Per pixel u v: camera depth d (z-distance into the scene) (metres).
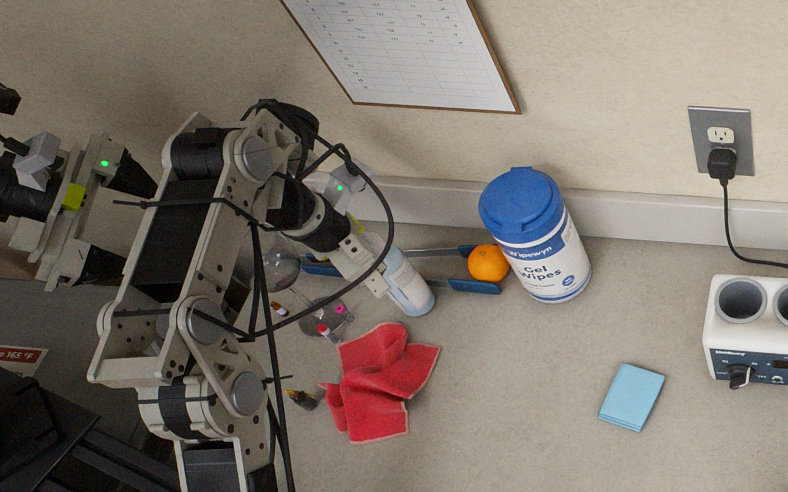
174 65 0.965
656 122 0.970
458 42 0.861
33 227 0.805
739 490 0.995
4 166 0.795
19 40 0.952
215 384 0.683
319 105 1.006
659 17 0.822
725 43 0.845
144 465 0.985
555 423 1.044
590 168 1.068
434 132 1.032
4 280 1.253
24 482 0.971
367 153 1.088
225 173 0.718
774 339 0.955
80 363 1.175
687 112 0.948
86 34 0.931
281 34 0.899
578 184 1.104
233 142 0.729
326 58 0.904
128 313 0.651
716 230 1.140
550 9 0.827
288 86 0.979
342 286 1.156
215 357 0.682
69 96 1.041
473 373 1.083
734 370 0.998
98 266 0.849
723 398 1.056
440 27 0.844
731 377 1.013
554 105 0.961
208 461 0.720
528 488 1.002
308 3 0.832
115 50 0.951
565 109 0.966
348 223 0.922
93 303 1.226
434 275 1.162
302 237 0.869
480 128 1.015
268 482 0.747
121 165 0.888
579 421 1.045
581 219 1.149
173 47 0.936
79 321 1.210
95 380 0.630
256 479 0.730
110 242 1.407
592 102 0.949
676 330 1.109
